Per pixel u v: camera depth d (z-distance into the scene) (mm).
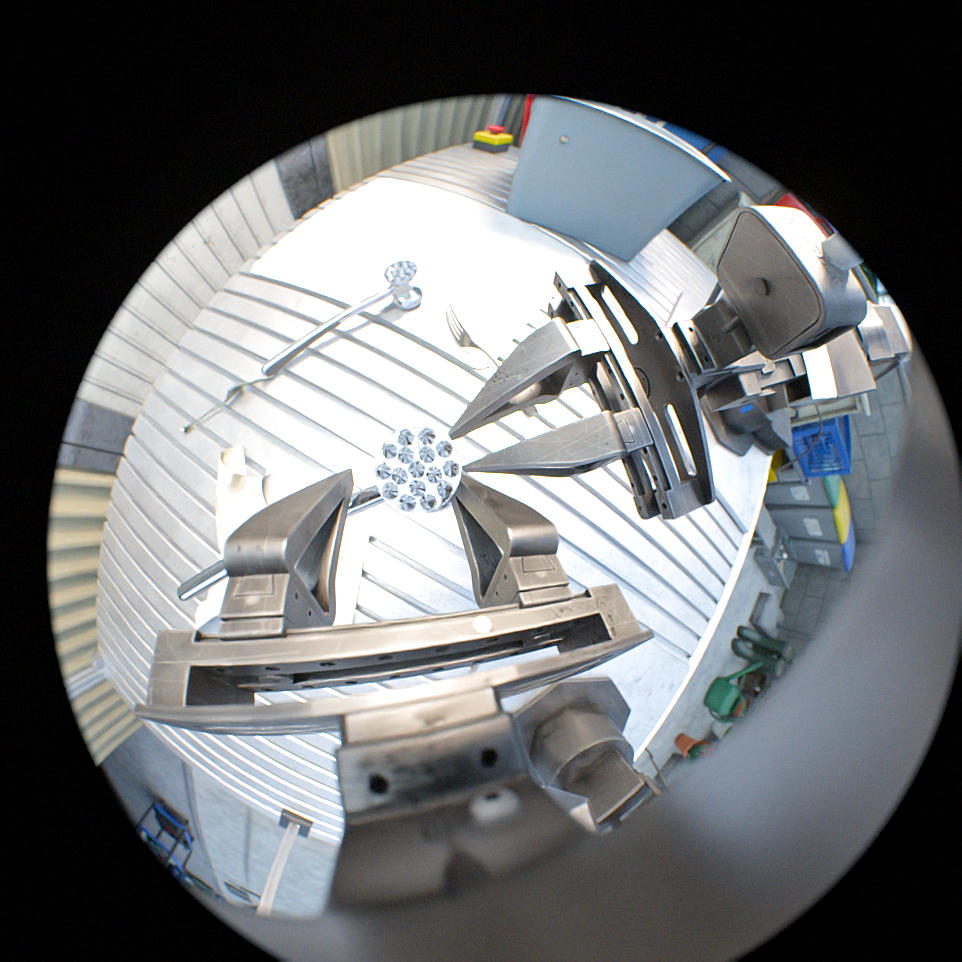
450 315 255
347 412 246
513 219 248
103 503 175
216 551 221
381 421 258
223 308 166
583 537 327
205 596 217
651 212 181
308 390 230
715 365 82
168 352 194
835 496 873
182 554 205
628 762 247
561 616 77
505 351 280
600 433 100
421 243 227
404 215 209
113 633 150
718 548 399
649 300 322
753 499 396
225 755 227
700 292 355
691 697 1460
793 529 1350
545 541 86
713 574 415
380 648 56
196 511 205
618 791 211
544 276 275
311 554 90
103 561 140
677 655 395
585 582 334
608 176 137
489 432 287
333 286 211
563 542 334
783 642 1246
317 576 87
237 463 213
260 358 213
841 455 617
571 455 106
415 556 281
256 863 793
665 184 119
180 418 179
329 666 55
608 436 100
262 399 216
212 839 678
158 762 591
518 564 83
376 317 237
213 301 154
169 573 198
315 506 73
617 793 210
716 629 1443
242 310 179
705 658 1446
